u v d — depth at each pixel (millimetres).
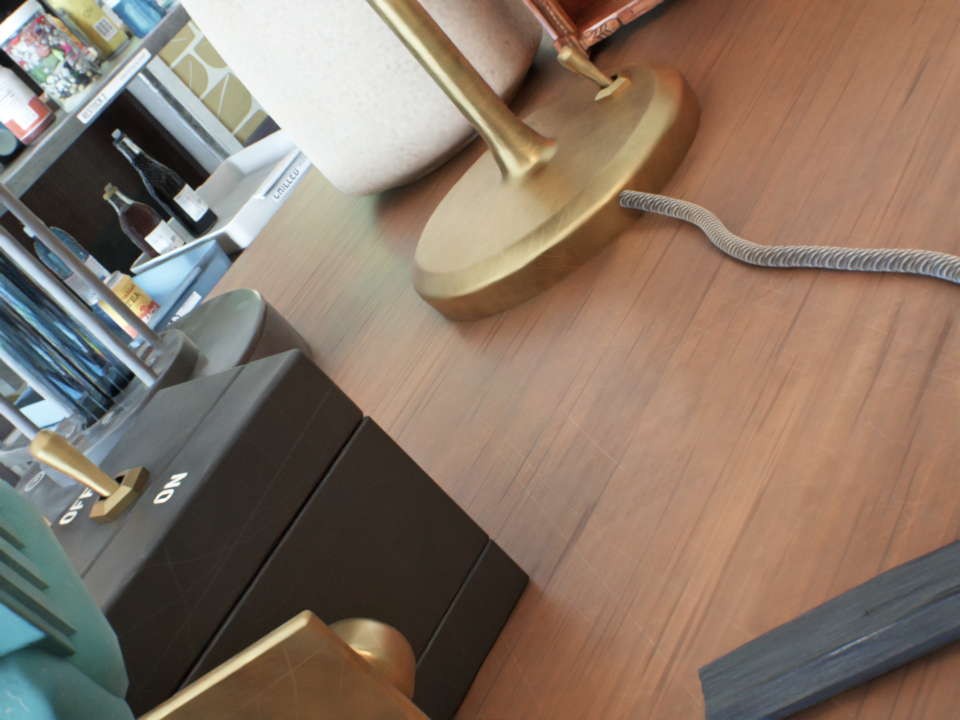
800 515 325
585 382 444
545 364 473
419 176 729
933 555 272
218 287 850
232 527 328
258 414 337
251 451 334
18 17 2131
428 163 704
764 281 415
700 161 509
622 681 324
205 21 694
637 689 319
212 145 2808
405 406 526
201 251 2350
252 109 5685
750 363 387
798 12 550
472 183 595
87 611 117
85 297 2466
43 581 116
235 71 716
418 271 566
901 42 470
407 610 355
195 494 323
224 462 329
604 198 503
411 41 532
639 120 520
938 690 261
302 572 337
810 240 414
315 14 664
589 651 341
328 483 346
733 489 350
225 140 5559
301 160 2427
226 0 672
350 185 728
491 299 525
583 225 504
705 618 321
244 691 275
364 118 689
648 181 509
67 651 112
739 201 464
